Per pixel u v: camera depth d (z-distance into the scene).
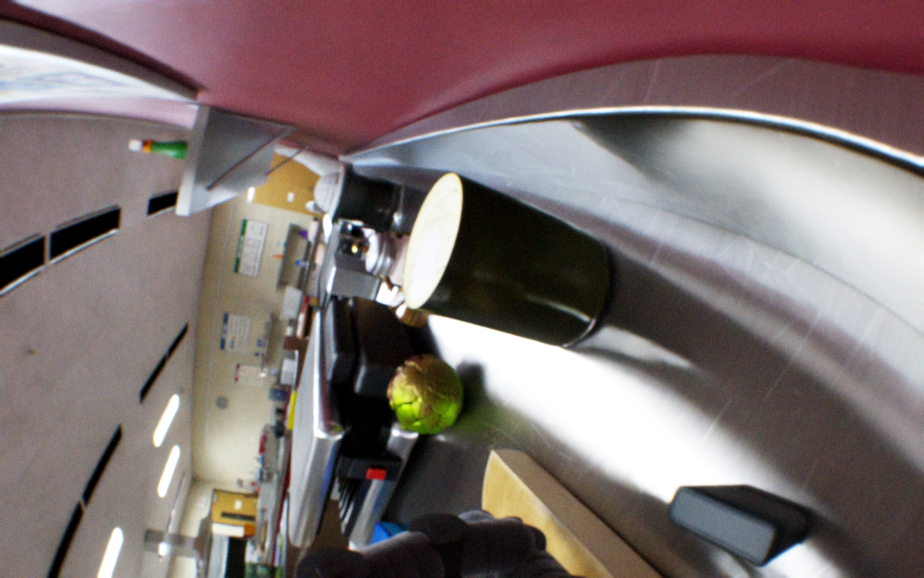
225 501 8.283
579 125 0.115
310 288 6.301
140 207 2.979
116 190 2.400
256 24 0.144
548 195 0.283
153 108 0.847
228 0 0.111
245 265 6.380
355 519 0.486
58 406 2.201
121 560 3.721
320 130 0.729
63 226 1.809
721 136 0.065
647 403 0.177
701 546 0.132
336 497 2.927
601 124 0.103
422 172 0.645
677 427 0.158
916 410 0.053
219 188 0.917
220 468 8.504
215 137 0.727
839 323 0.088
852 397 0.081
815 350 0.098
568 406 0.232
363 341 0.451
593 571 0.153
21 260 1.454
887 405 0.066
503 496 0.232
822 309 0.095
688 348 0.158
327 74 0.238
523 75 0.139
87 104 0.742
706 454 0.141
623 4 0.059
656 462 0.165
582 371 0.226
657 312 0.178
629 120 0.089
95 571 2.911
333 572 0.105
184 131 3.380
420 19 0.113
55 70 0.186
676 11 0.050
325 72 0.233
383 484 0.445
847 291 0.084
